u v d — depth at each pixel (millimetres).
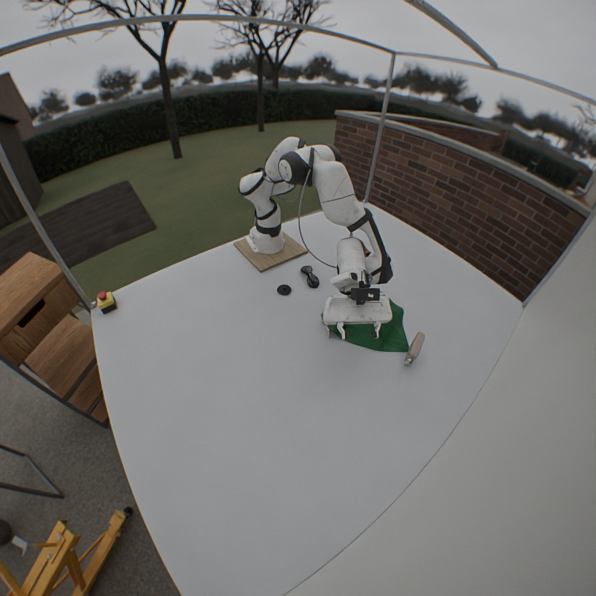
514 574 111
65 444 1209
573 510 112
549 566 90
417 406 729
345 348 877
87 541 863
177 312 965
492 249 1833
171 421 678
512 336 885
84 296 906
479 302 1059
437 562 209
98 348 829
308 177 673
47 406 1355
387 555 313
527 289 1690
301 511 535
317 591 333
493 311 1022
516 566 117
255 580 416
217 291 1049
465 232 1982
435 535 270
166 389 746
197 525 496
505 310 1030
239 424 689
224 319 949
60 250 2534
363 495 560
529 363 496
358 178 2682
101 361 793
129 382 750
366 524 509
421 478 542
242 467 607
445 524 276
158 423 670
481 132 4780
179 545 456
